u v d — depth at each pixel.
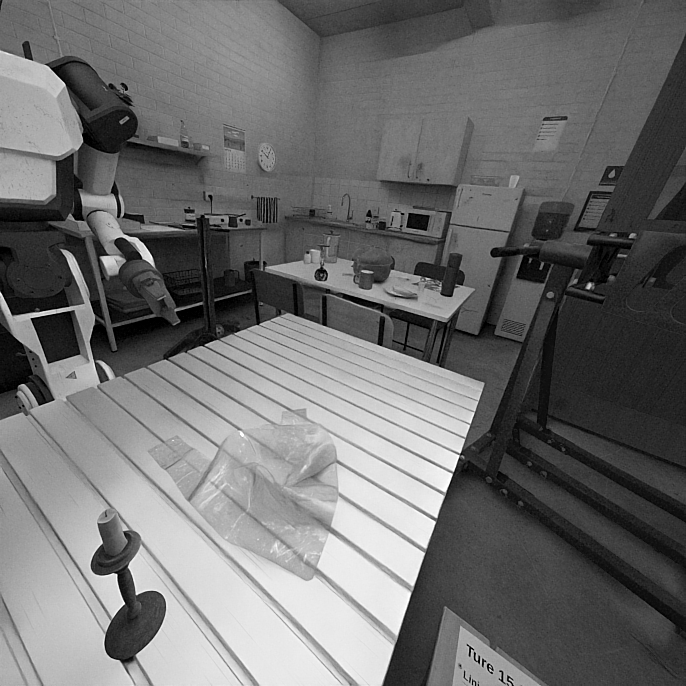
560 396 1.941
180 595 0.399
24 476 0.519
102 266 0.810
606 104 2.627
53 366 0.809
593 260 1.064
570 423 1.953
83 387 0.848
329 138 4.063
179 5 2.473
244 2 2.885
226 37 2.832
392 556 0.455
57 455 0.561
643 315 0.823
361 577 0.426
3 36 1.819
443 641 0.598
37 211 0.672
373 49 3.468
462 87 3.120
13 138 0.590
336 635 0.369
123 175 2.466
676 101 1.375
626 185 1.522
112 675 0.327
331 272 2.022
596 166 2.758
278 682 0.332
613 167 2.702
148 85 2.440
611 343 1.722
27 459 0.549
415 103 3.390
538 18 2.706
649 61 2.450
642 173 1.483
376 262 1.759
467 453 1.477
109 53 2.206
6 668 0.325
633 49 2.476
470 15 2.765
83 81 0.711
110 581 0.398
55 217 0.711
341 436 0.677
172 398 0.735
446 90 3.200
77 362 0.838
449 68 3.135
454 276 1.702
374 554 0.455
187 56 2.611
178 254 3.045
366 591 0.412
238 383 0.820
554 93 2.773
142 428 0.654
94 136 0.747
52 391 0.794
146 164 2.578
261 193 3.695
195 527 0.477
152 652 0.344
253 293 1.732
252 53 3.082
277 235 4.140
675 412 1.658
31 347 0.733
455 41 3.050
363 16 3.243
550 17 2.666
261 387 0.814
